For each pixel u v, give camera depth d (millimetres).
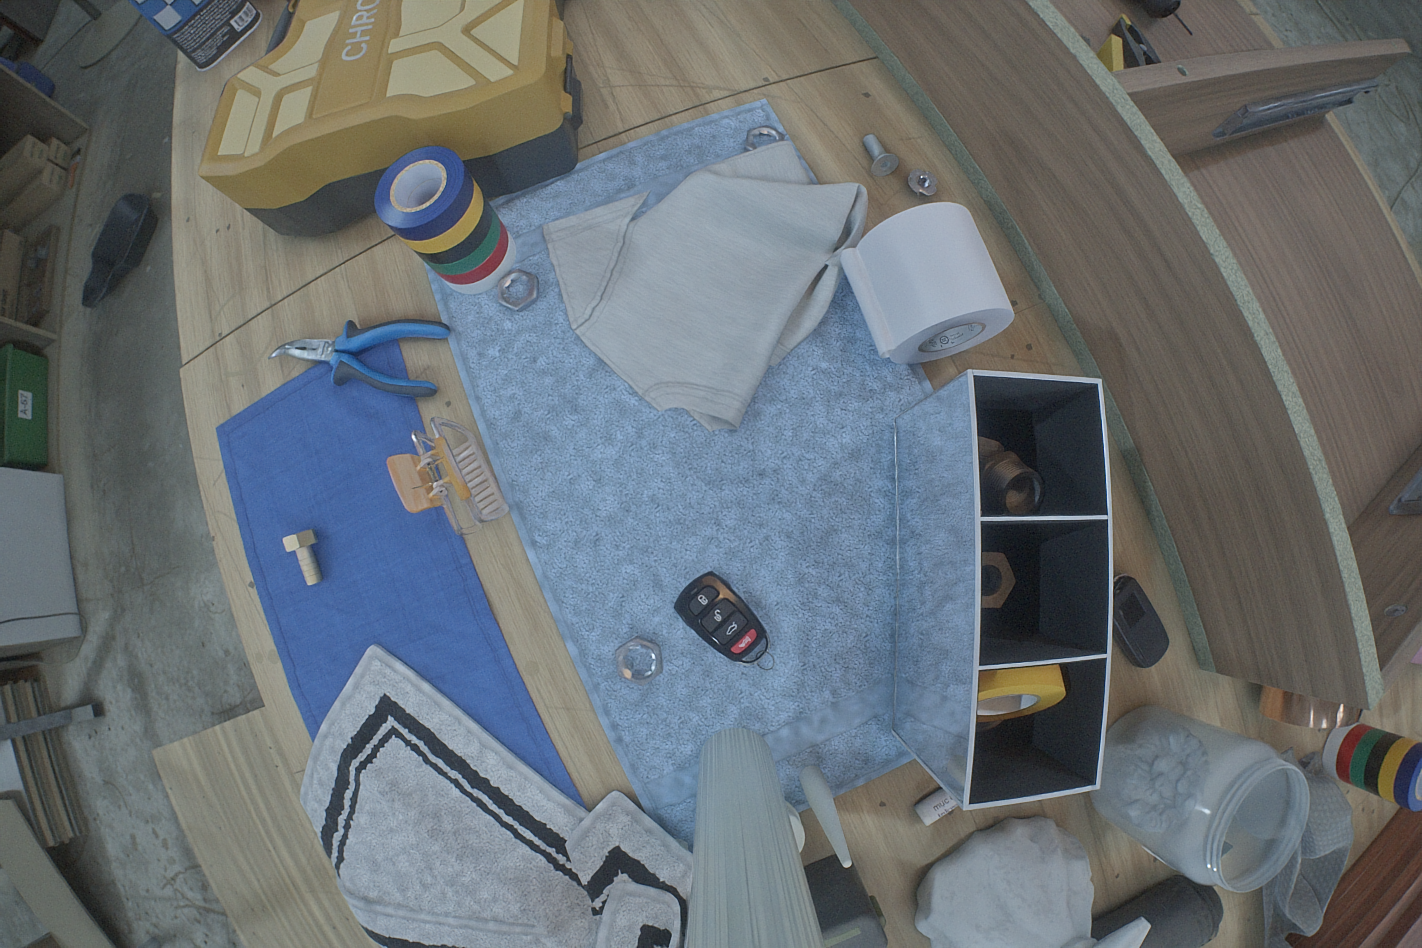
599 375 372
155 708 1028
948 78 350
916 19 341
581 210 387
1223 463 276
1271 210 378
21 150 1008
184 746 880
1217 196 378
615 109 402
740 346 361
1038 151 312
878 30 387
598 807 333
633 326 371
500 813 336
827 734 345
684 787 341
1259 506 257
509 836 334
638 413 369
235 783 873
